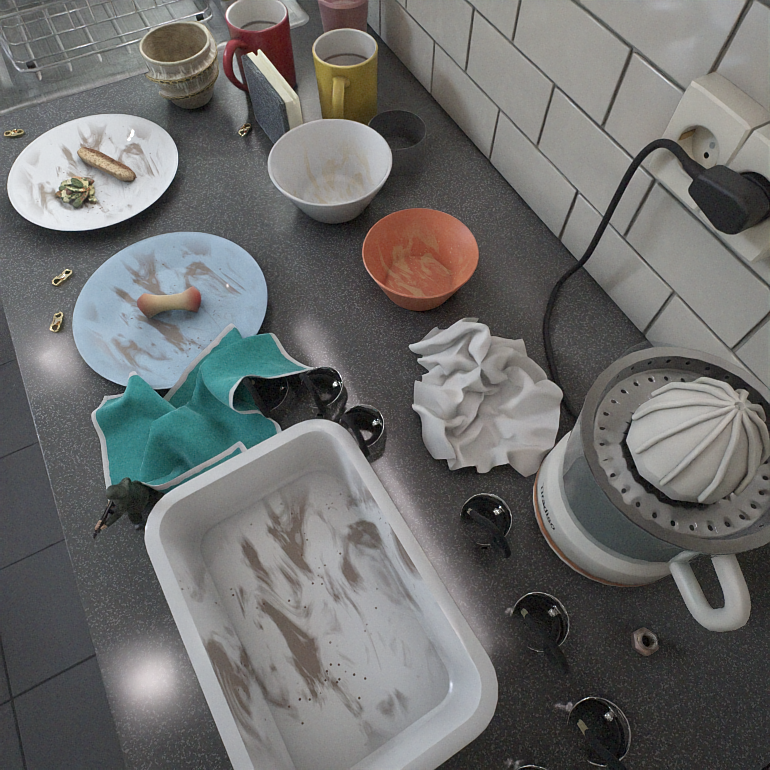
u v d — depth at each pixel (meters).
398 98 0.801
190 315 0.619
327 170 0.712
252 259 0.640
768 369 0.486
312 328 0.619
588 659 0.467
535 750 0.437
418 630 0.470
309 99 0.800
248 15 0.763
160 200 0.707
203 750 0.436
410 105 0.794
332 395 0.558
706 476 0.340
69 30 0.857
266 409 0.510
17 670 1.272
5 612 1.329
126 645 0.470
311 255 0.667
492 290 0.644
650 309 0.586
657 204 0.518
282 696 0.447
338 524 0.511
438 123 0.777
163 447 0.531
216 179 0.725
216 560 0.496
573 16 0.512
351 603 0.480
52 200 0.698
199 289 0.636
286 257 0.665
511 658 0.467
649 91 0.474
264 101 0.700
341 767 0.426
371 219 0.694
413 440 0.557
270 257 0.665
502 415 0.564
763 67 0.385
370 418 0.550
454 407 0.549
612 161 0.545
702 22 0.409
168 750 0.436
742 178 0.400
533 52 0.579
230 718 0.394
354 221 0.692
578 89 0.545
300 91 0.808
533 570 0.500
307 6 0.908
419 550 0.449
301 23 0.882
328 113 0.746
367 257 0.604
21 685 1.258
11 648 1.293
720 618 0.358
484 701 0.400
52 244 0.673
